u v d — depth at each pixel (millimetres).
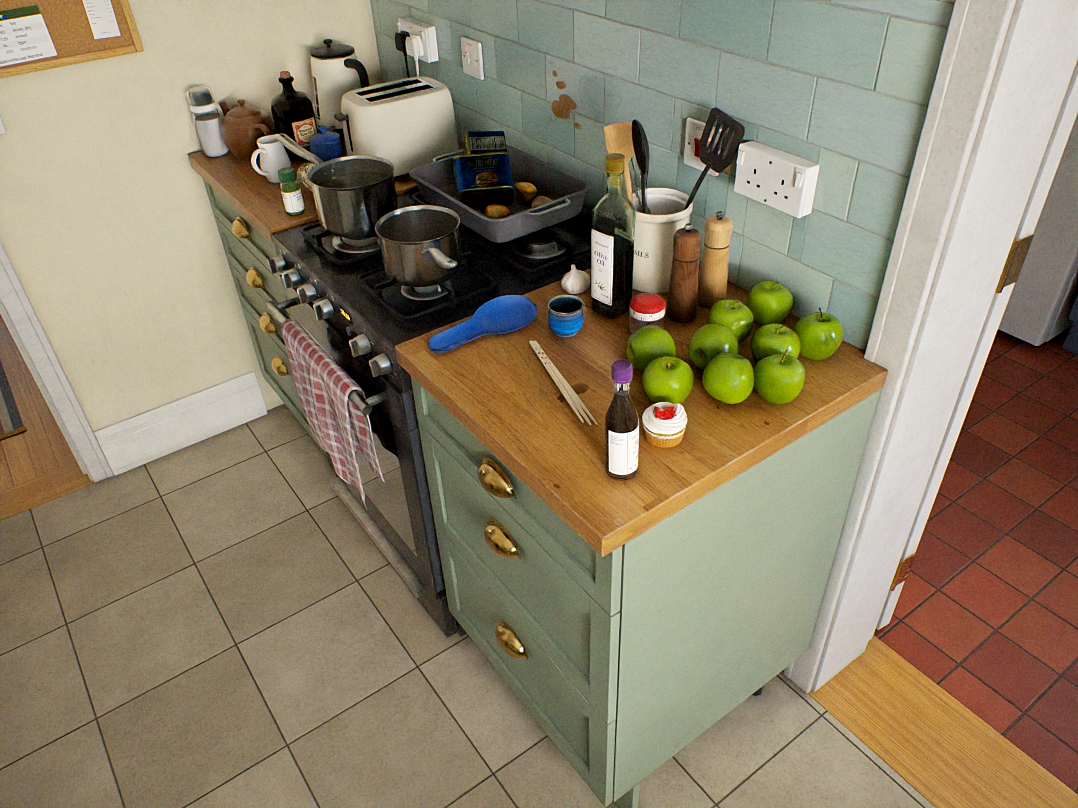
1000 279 1381
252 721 1875
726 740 1798
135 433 2532
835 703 1855
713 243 1423
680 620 1329
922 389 1379
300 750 1815
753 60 1327
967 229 1186
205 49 2141
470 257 1644
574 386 1326
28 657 2036
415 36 2110
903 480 1541
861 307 1342
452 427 1441
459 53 2050
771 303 1396
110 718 1894
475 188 1707
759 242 1470
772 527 1365
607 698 1319
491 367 1378
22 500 2483
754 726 1821
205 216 2353
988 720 1812
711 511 1208
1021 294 2829
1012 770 1719
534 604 1450
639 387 1319
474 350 1420
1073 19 1070
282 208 1918
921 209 1174
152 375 2492
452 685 1930
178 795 1744
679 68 1465
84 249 2204
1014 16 993
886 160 1202
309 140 2081
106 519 2411
